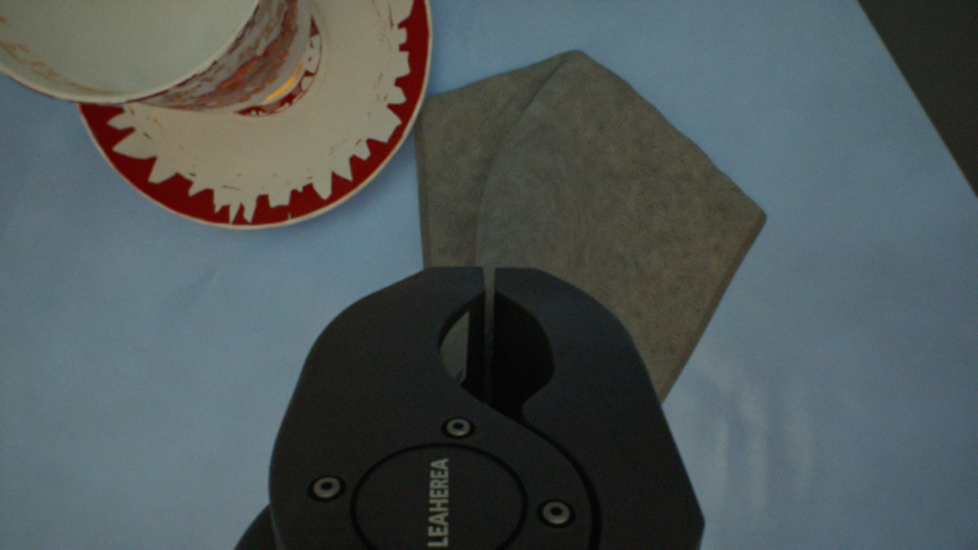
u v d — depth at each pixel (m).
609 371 0.130
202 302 0.327
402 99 0.304
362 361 0.131
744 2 0.312
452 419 0.116
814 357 0.312
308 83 0.310
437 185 0.316
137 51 0.276
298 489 0.102
